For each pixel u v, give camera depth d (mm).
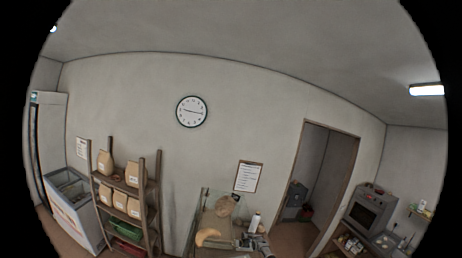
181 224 1344
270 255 580
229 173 1318
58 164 934
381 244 733
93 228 835
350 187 1479
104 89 1118
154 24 667
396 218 845
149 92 1181
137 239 1044
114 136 1189
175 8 526
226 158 1301
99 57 1053
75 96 1062
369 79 716
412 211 562
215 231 600
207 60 1195
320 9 372
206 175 1304
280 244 2020
